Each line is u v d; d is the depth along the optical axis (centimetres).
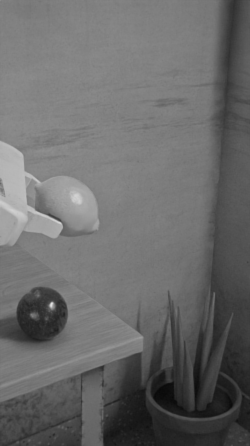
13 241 67.3
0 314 97.2
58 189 74.3
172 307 170.1
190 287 195.0
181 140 175.6
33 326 88.5
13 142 148.8
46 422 180.3
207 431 168.8
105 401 190.1
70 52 149.8
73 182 75.3
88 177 163.0
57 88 150.7
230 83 177.2
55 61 148.4
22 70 144.7
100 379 96.1
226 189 186.2
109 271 176.0
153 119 168.4
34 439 178.5
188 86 171.4
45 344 90.4
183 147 176.8
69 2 145.8
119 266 177.4
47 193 74.5
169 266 187.6
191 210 185.6
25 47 143.4
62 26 146.7
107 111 160.1
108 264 175.1
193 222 187.5
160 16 160.1
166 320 193.7
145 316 188.4
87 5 148.4
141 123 166.7
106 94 158.4
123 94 161.1
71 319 96.4
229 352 198.5
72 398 182.8
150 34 160.1
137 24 157.2
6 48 141.1
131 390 194.7
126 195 171.2
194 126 176.6
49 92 149.9
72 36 148.8
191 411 174.7
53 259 164.9
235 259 188.8
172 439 173.5
